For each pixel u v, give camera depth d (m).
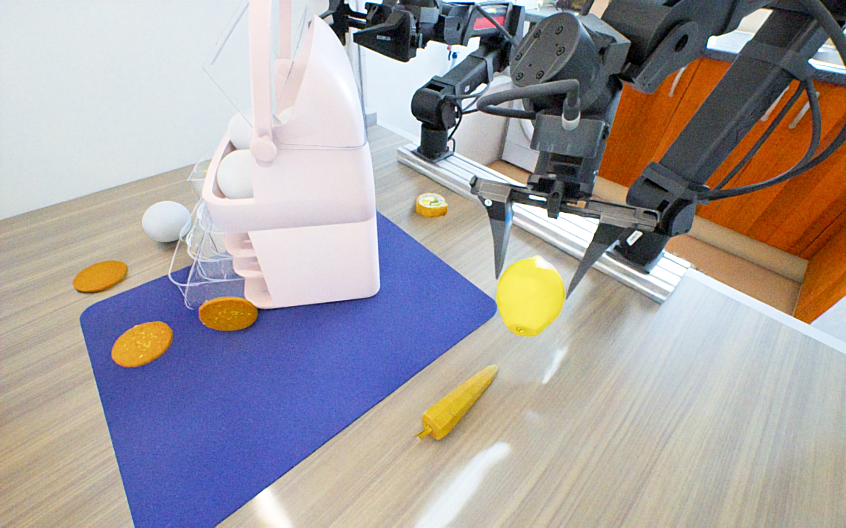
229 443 0.381
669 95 1.847
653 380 0.463
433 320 0.513
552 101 0.308
